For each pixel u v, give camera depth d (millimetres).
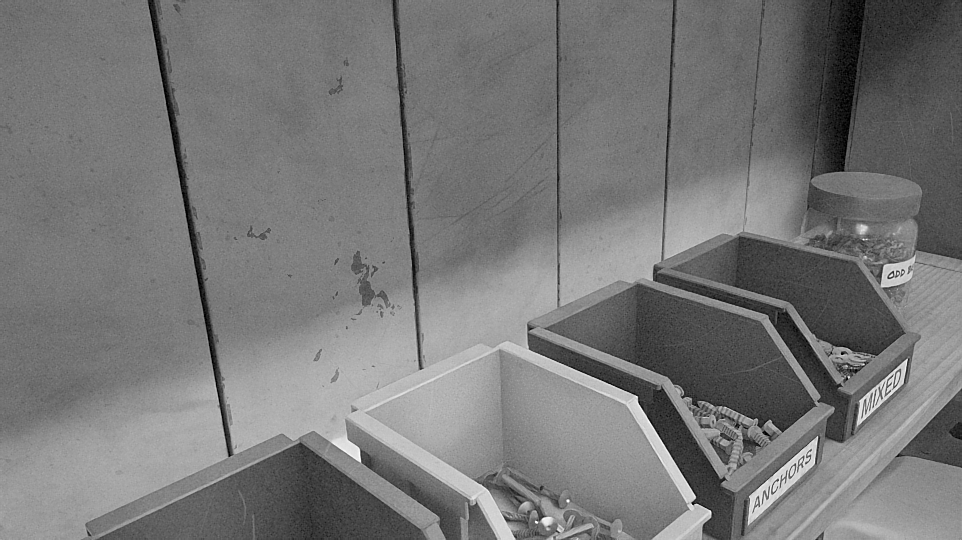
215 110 389
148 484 413
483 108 510
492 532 305
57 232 353
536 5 520
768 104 759
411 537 298
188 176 388
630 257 664
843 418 454
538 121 548
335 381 481
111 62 352
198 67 379
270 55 402
